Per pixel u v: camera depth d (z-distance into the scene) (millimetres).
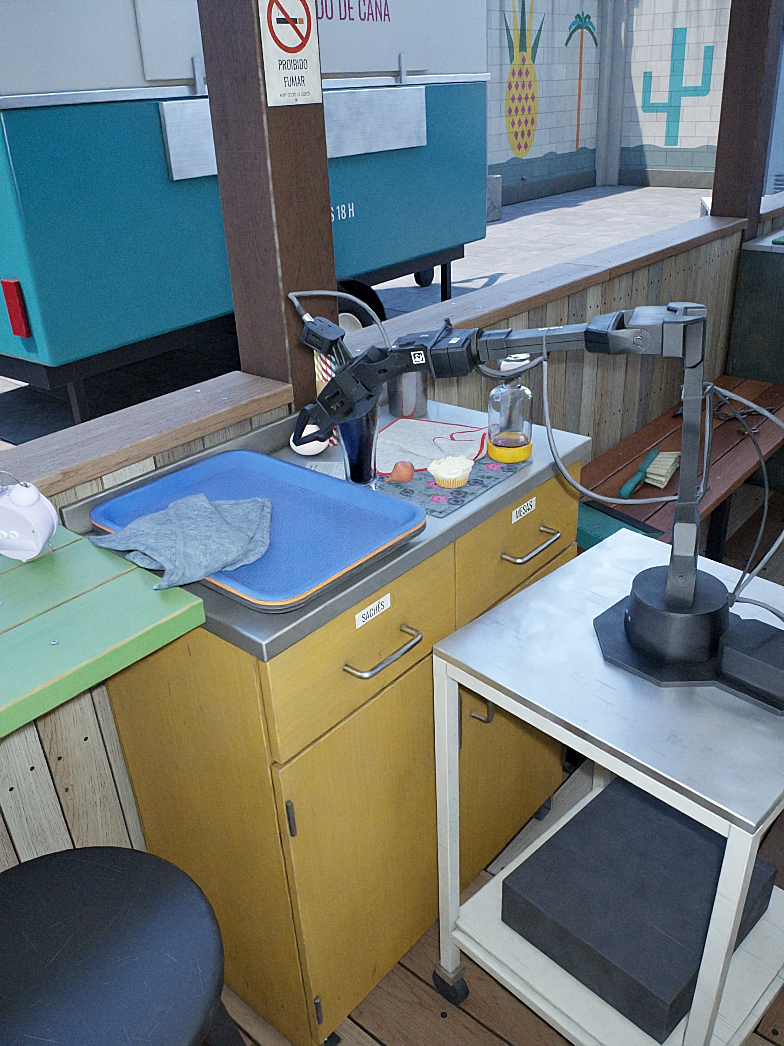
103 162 3234
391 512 1220
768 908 1403
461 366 1040
